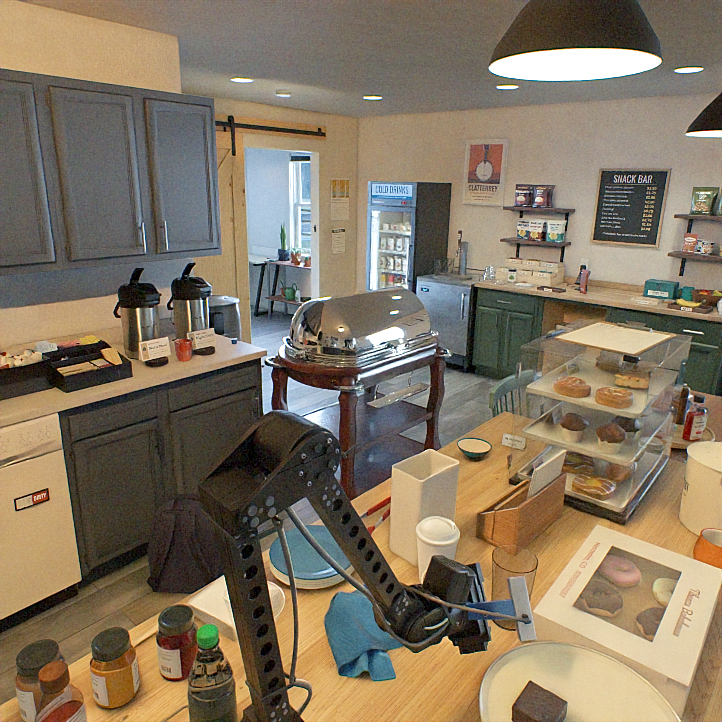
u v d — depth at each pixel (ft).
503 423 6.866
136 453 8.334
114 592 8.314
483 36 9.210
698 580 3.808
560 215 17.096
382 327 9.361
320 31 9.109
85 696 3.148
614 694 2.809
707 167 14.451
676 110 14.633
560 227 16.505
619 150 15.688
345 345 8.859
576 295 15.388
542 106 16.785
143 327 8.912
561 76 3.711
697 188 14.145
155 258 9.060
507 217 18.197
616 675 2.918
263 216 25.729
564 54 3.626
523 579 2.935
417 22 8.486
